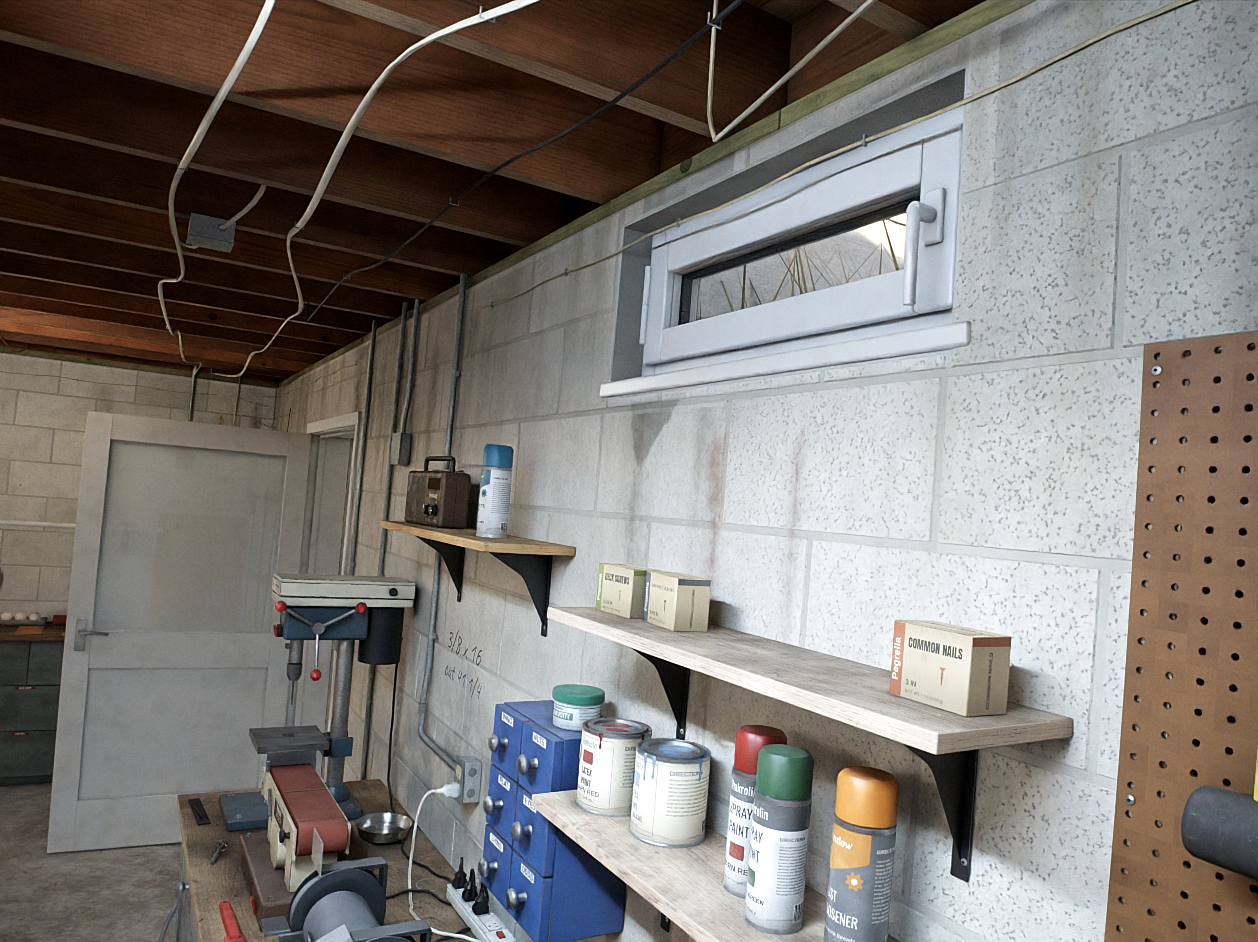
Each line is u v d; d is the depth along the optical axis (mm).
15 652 4460
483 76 1614
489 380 2234
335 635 2425
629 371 1693
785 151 1273
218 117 1746
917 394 1014
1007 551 894
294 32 1439
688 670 1352
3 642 4432
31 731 4497
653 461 1508
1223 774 672
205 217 2071
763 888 957
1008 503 896
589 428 1727
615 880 1442
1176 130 777
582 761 1313
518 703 1614
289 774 2072
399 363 2956
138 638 3930
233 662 4127
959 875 896
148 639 3950
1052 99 888
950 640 800
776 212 1347
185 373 5295
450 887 1957
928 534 982
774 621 1196
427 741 2319
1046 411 867
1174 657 714
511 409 2086
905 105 1100
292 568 4258
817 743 1101
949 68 1012
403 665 2655
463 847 2103
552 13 1239
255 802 2376
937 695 807
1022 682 862
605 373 1688
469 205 2027
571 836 1228
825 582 1117
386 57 1519
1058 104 882
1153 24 799
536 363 1981
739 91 1415
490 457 1832
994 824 874
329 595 2391
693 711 1340
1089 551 814
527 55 1220
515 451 2041
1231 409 693
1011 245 918
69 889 3464
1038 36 909
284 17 1430
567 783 1394
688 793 1184
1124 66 822
